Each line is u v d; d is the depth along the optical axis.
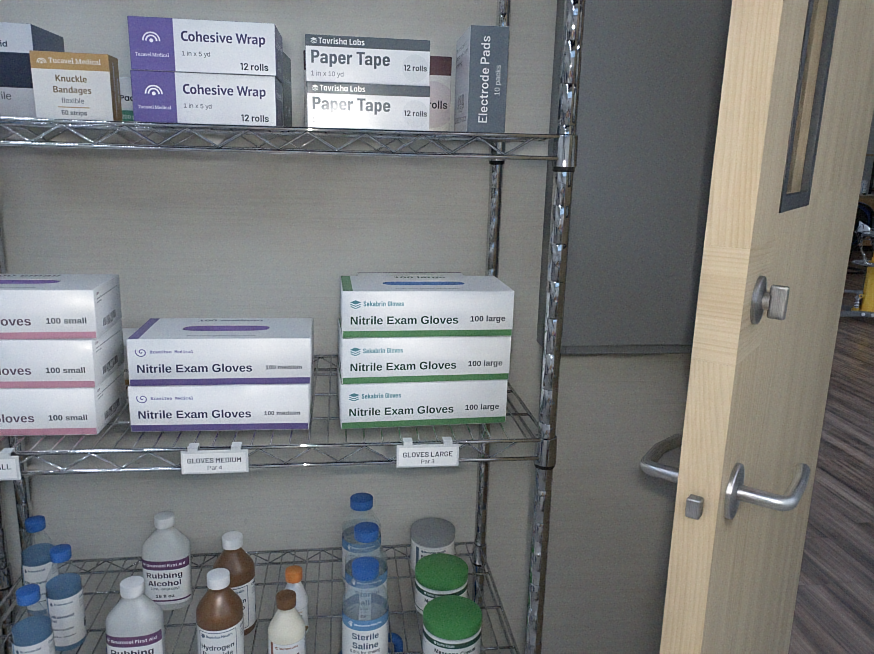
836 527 2.820
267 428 1.026
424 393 1.044
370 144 1.336
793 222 0.892
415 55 0.925
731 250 0.729
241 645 1.124
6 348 0.958
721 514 0.805
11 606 1.342
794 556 1.486
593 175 1.289
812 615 2.275
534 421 1.088
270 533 1.491
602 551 1.597
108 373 1.030
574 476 1.546
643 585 1.630
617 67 1.250
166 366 0.989
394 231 1.378
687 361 1.516
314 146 1.325
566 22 0.899
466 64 0.960
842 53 0.991
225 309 1.374
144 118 0.900
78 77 0.958
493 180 1.349
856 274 9.009
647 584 1.631
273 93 0.911
